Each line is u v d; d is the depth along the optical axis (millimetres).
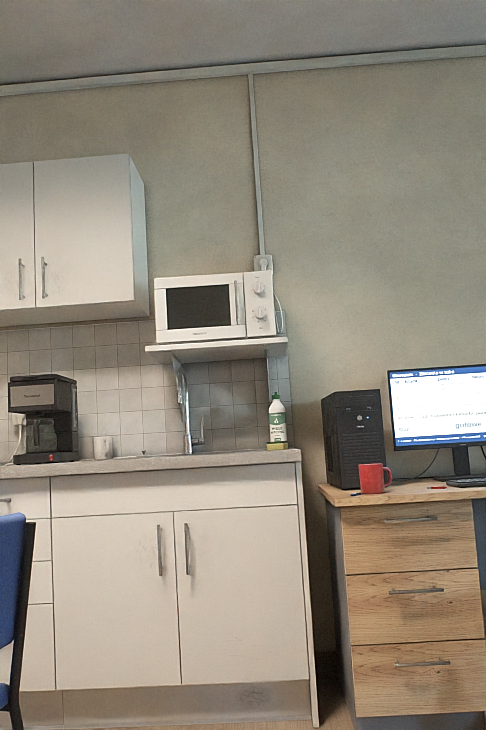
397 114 2885
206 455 2145
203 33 2706
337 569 2254
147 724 2148
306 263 2823
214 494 2168
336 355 2767
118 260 2532
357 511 2021
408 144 2865
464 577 1980
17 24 2573
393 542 2004
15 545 1285
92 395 2789
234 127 2916
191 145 2916
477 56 2900
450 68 2899
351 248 2821
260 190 2874
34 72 2906
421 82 2898
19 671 1286
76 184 2580
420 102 2886
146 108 2948
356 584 1994
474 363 2734
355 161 2868
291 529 2141
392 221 2826
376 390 2318
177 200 2887
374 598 1986
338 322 2784
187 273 2844
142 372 2790
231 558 2139
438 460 2693
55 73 2924
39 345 2828
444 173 2841
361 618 1981
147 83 2963
